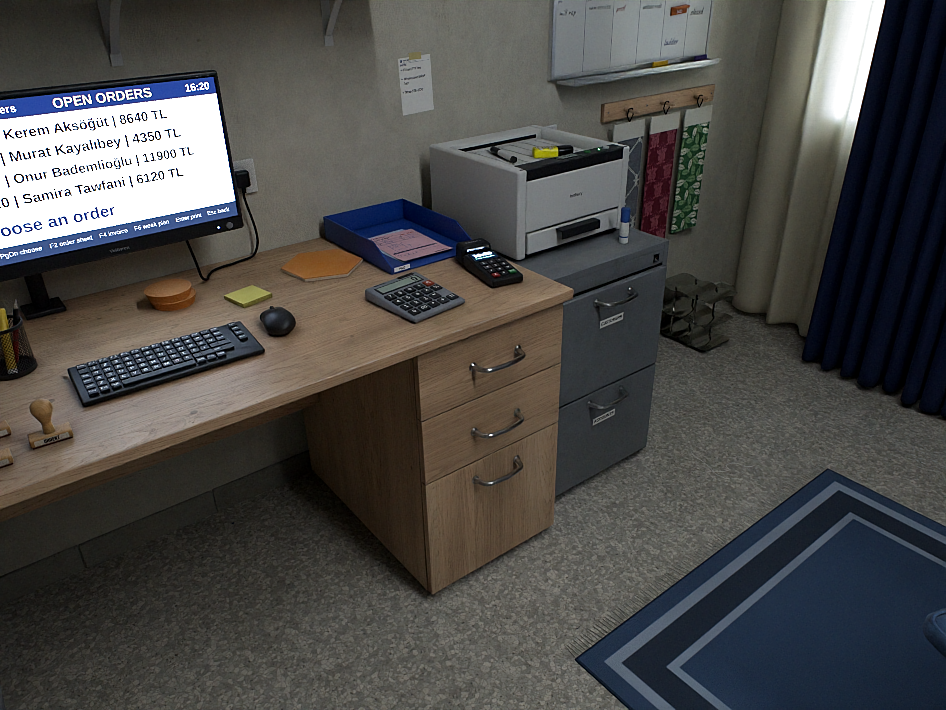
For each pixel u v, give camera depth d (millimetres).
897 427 2455
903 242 2363
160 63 1627
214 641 1743
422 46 2003
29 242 1449
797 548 1965
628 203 2699
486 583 1886
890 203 2375
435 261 1840
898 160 2312
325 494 2209
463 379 1599
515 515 1903
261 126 1816
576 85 2272
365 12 1869
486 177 1894
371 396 1736
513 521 1908
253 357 1424
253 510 2152
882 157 2363
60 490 1680
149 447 1187
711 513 2101
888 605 1790
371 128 2001
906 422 2480
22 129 1372
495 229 1931
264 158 1851
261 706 1589
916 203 2300
